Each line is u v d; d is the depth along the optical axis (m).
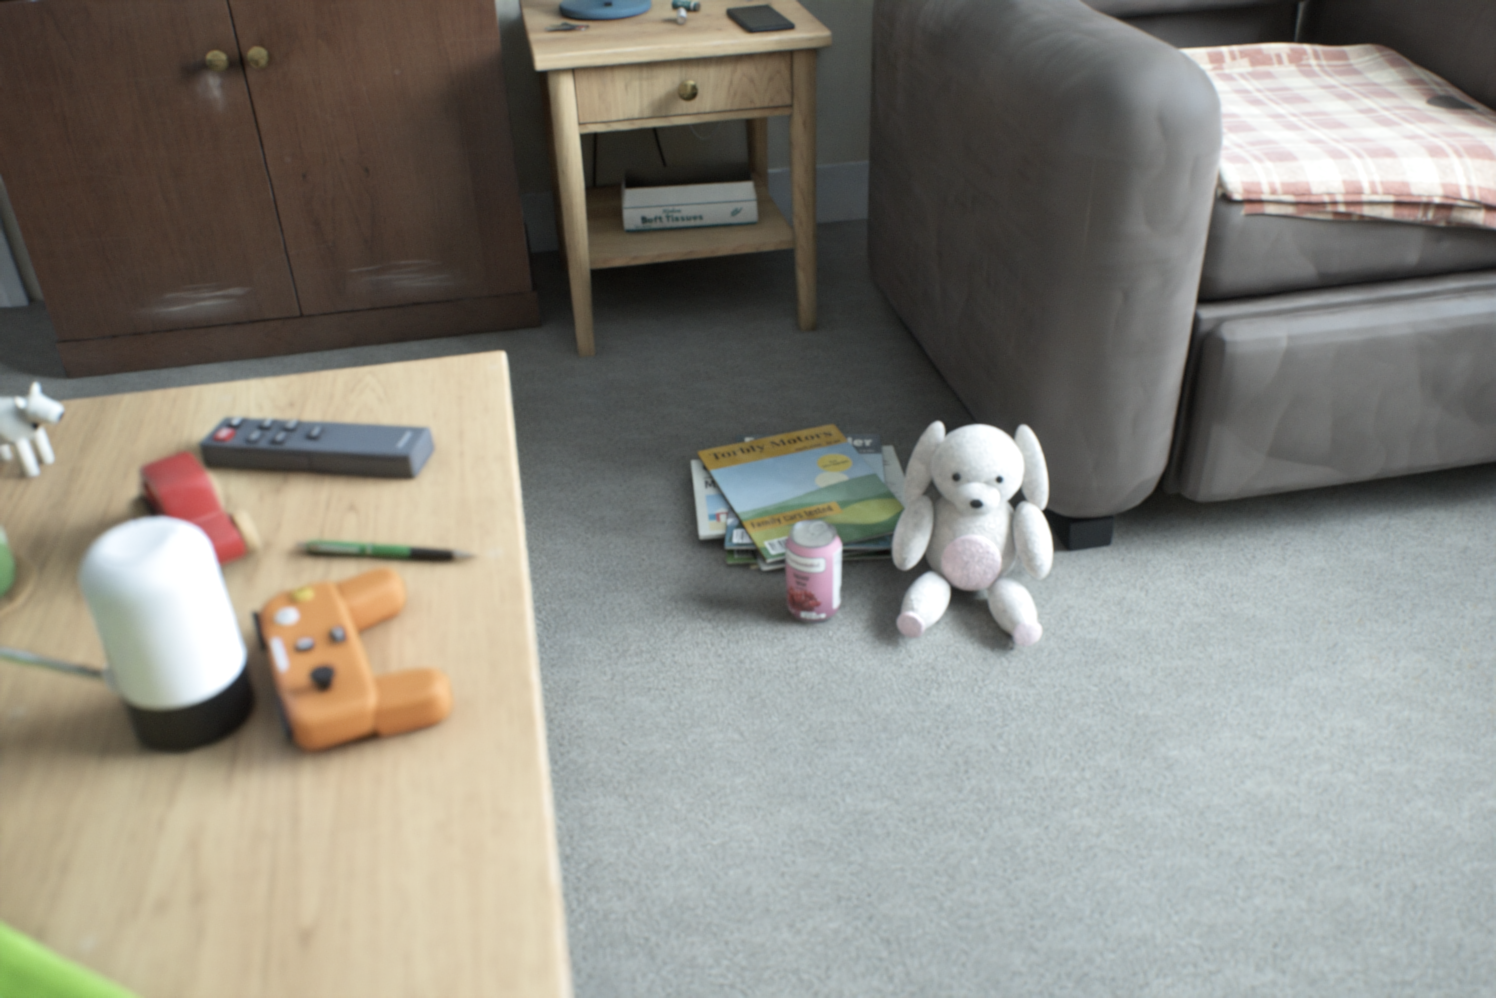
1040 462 1.487
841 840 1.255
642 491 1.804
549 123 2.322
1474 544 1.635
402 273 2.163
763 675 1.465
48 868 0.709
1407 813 1.261
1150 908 1.175
